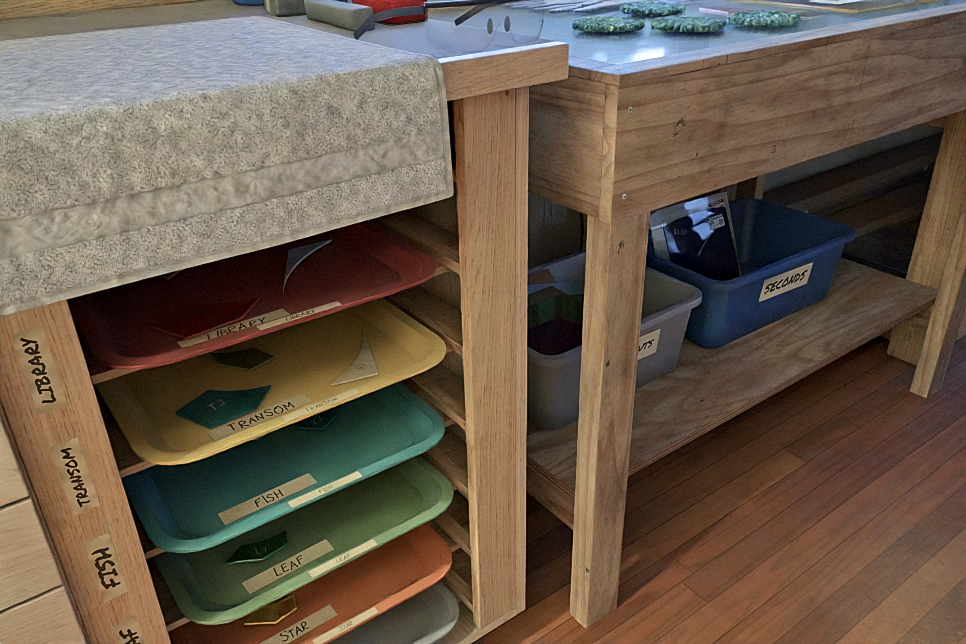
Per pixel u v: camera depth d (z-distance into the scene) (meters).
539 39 0.803
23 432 0.641
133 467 0.766
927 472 1.566
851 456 1.616
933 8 1.250
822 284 1.682
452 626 1.092
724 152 0.994
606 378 1.031
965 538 1.405
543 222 1.849
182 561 0.939
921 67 1.212
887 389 1.831
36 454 0.654
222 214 0.618
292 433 0.984
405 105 0.682
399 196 0.712
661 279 1.478
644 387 1.429
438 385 1.080
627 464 1.139
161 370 0.917
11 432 0.637
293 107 0.623
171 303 0.829
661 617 1.265
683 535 1.426
